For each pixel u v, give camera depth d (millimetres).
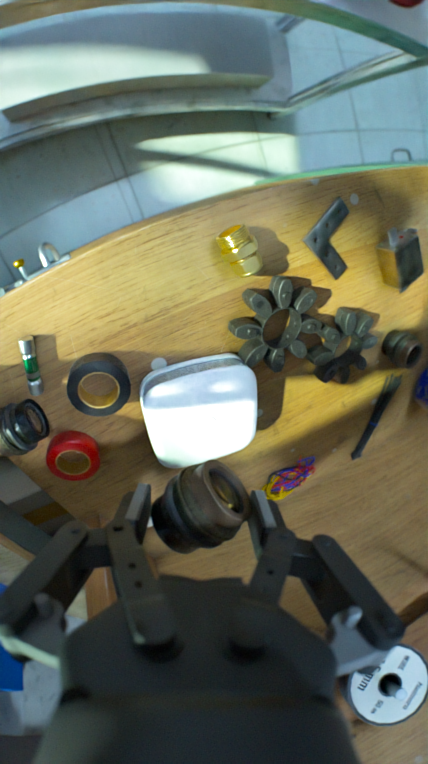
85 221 823
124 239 200
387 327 333
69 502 335
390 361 341
